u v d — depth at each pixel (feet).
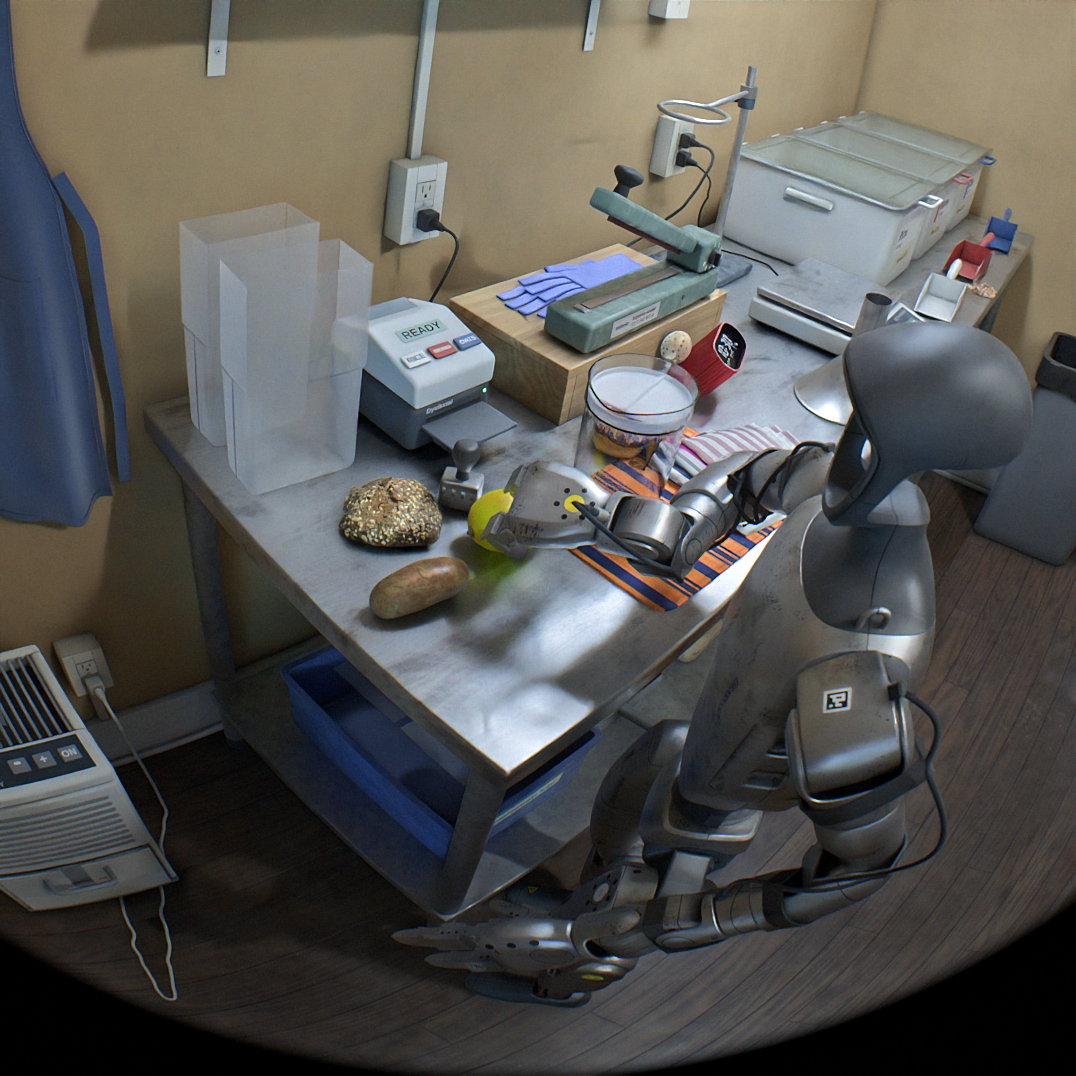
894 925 2.362
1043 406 6.066
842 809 1.116
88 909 2.106
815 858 1.246
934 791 1.050
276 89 3.395
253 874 2.854
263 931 2.415
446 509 2.924
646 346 3.917
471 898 2.570
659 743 2.350
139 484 3.325
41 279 2.663
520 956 1.283
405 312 3.524
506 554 2.498
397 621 2.321
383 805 3.083
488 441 3.392
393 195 3.951
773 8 6.288
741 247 5.891
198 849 2.930
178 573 3.593
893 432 1.396
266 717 3.612
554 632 2.357
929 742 4.060
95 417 3.038
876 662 1.317
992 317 6.944
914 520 1.522
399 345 3.285
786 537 1.849
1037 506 6.054
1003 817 3.091
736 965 2.318
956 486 7.314
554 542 2.272
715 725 1.596
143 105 2.976
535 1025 1.893
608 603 2.513
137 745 3.508
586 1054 1.574
